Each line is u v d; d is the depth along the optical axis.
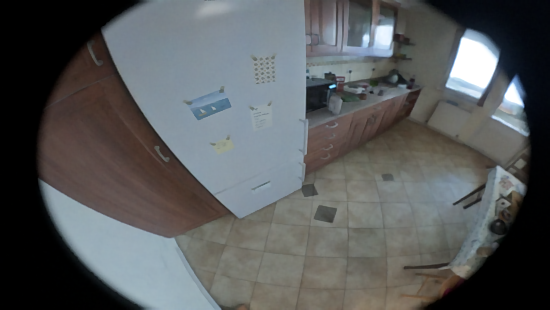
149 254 0.771
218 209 1.283
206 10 0.321
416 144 2.201
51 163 0.355
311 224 1.393
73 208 0.458
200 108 0.579
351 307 0.735
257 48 0.519
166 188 0.839
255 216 1.485
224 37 0.428
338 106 1.200
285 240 1.280
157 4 0.231
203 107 0.584
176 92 0.484
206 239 1.286
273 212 1.515
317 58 1.417
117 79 0.385
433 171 1.755
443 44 1.450
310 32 0.866
